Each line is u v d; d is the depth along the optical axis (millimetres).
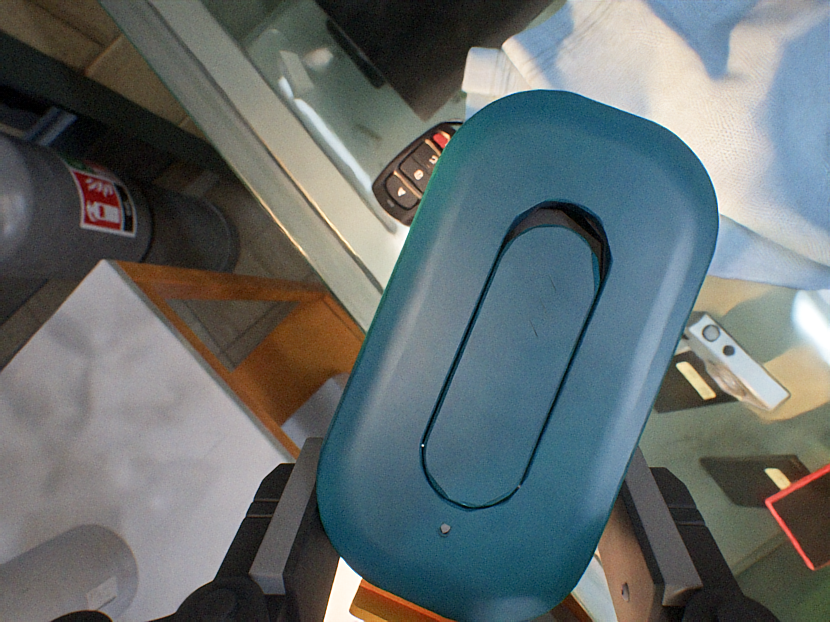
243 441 510
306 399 1111
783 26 282
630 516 92
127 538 528
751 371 468
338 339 1099
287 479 110
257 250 1348
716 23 305
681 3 309
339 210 350
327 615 503
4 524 546
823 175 294
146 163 1296
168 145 929
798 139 292
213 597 78
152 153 1281
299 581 88
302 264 1333
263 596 80
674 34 295
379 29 554
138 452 524
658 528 90
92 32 677
